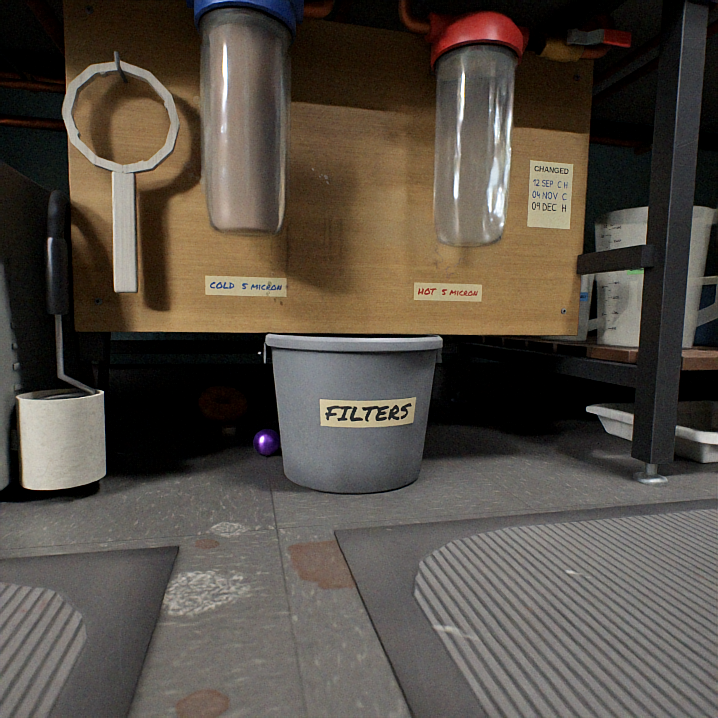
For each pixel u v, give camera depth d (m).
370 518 0.570
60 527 0.532
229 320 0.701
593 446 0.906
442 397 1.393
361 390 0.616
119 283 0.637
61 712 0.284
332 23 0.694
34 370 0.670
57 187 1.140
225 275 0.694
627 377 0.741
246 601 0.402
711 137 1.434
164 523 0.547
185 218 0.676
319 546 0.499
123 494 0.630
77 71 0.632
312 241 0.716
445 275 0.765
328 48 0.696
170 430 0.970
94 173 0.647
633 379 0.730
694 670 0.327
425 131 0.737
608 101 1.240
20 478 0.599
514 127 0.767
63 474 0.589
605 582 0.434
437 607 0.392
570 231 0.805
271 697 0.303
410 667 0.325
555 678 0.318
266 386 1.283
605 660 0.335
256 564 0.461
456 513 0.589
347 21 0.920
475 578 0.437
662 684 0.314
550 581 0.434
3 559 0.455
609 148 1.438
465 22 0.620
